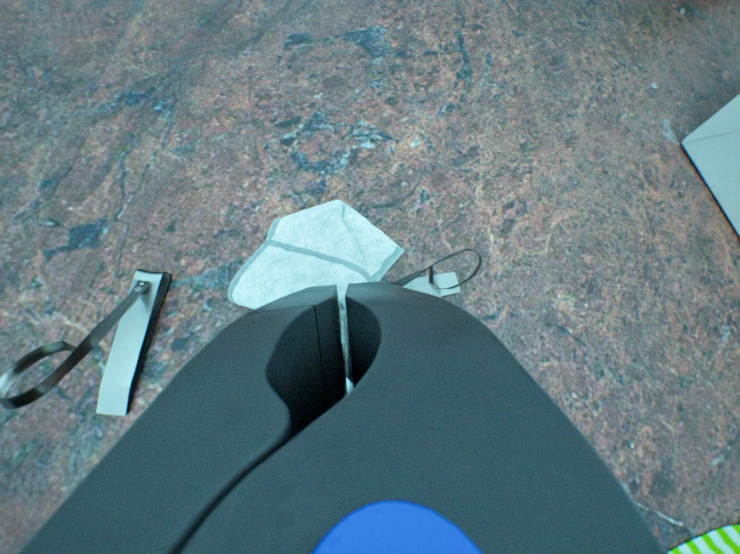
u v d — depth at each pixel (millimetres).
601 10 305
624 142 253
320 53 235
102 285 164
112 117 195
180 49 218
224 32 228
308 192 198
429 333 58
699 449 184
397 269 191
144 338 153
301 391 74
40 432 142
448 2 274
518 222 214
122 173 184
